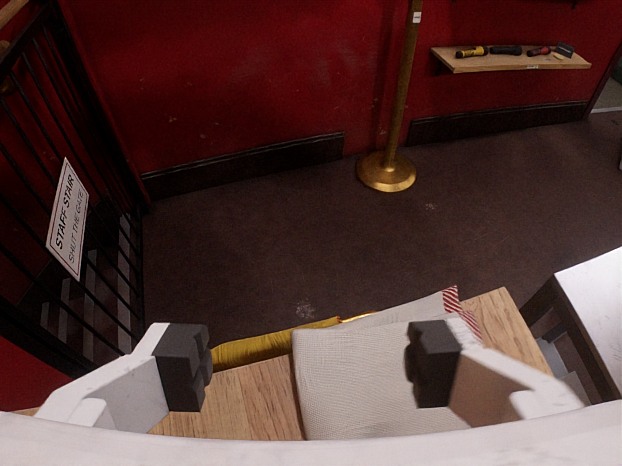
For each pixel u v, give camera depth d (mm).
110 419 63
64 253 761
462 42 1459
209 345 1280
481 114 1832
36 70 1016
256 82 1389
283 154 1704
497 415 72
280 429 329
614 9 1440
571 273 543
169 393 84
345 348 365
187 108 1391
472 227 1569
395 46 1411
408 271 1445
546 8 1375
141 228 1476
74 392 64
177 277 1449
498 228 1563
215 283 1431
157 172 1581
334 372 352
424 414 327
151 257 1508
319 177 1763
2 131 1128
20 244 1584
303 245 1530
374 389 340
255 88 1409
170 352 82
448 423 320
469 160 1830
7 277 1727
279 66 1360
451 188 1710
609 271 541
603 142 1966
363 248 1515
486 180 1742
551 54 1494
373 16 1281
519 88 1760
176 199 1701
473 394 77
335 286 1414
